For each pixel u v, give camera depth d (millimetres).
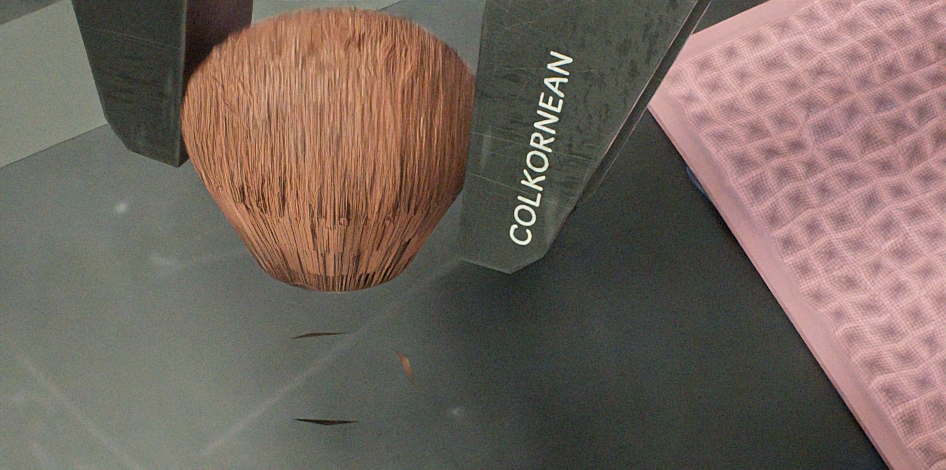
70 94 567
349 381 523
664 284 533
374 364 525
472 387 521
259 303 535
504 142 395
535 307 531
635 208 544
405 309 532
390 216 397
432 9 576
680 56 562
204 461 514
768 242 532
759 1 573
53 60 572
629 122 409
